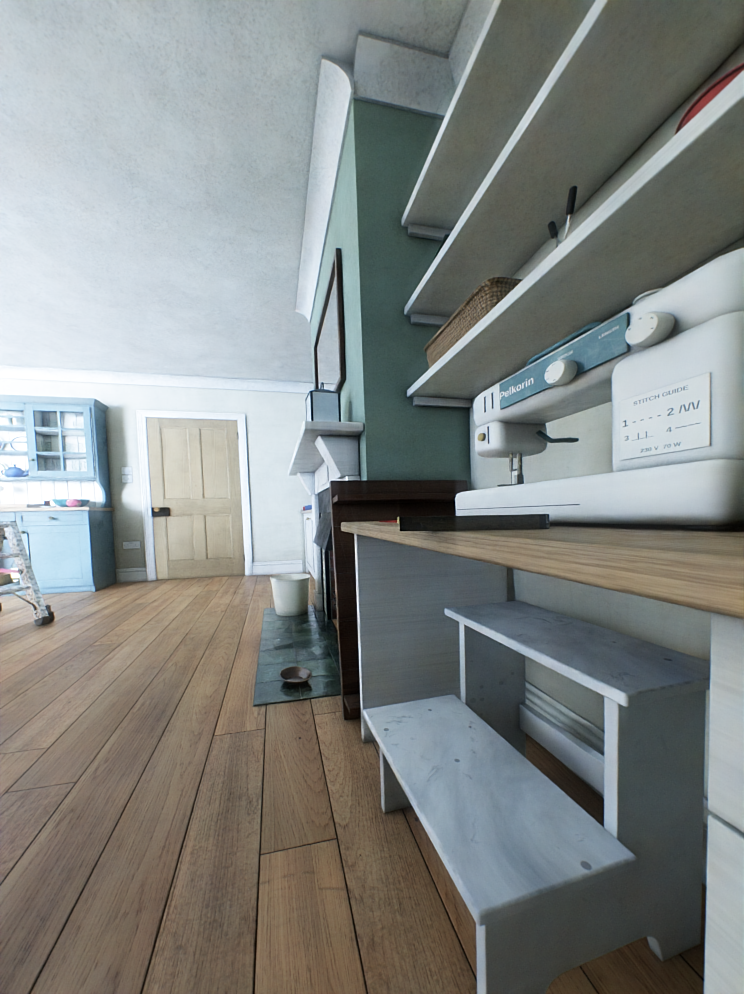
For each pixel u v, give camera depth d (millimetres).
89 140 1267
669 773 457
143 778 827
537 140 610
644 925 456
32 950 497
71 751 930
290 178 1428
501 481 1056
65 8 935
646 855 452
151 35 993
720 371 280
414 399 1147
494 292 736
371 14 960
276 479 3691
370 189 1109
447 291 1025
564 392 448
